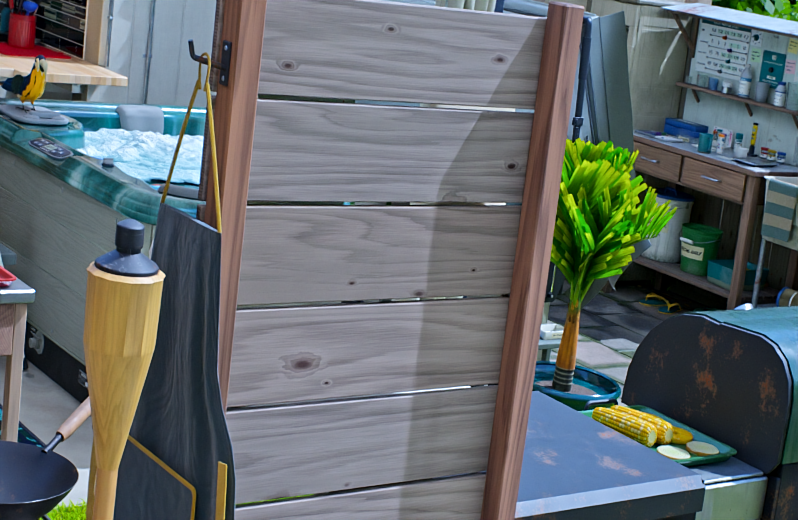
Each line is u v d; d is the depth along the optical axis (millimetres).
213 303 2121
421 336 2516
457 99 2454
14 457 3531
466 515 2666
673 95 9566
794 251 8852
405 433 2541
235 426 2332
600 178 5782
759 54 9085
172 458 2216
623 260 5880
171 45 8452
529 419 3336
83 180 5977
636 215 5858
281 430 2386
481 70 2471
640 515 3040
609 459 3161
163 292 2220
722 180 8628
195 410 2154
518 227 2594
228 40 2154
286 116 2267
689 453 3443
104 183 5863
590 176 5742
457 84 2448
